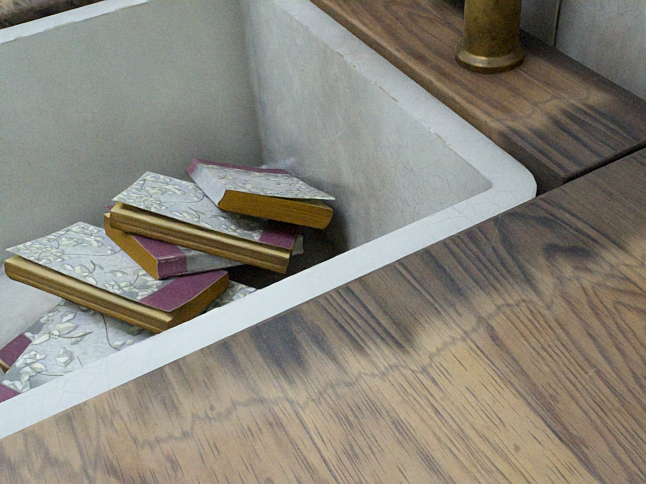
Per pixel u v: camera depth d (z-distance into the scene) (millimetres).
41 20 716
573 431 327
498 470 316
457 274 404
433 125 534
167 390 360
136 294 631
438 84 557
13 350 682
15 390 620
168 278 673
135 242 686
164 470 328
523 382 348
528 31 603
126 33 740
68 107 751
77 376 387
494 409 339
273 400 351
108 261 682
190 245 685
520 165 492
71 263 660
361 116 625
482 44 554
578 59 563
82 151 783
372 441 331
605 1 520
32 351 647
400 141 577
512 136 499
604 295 385
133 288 641
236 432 340
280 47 738
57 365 640
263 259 681
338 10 663
